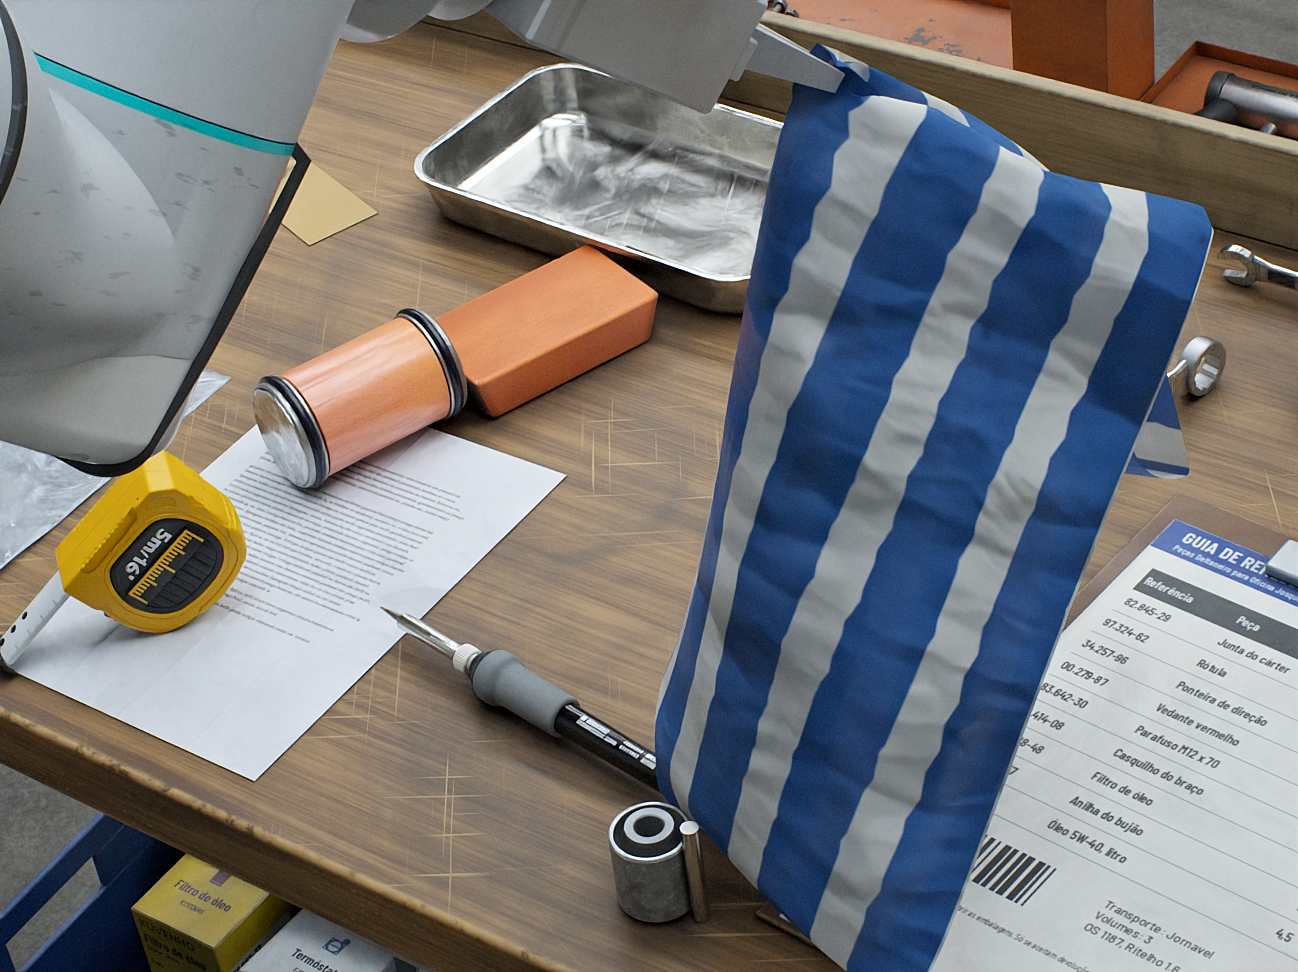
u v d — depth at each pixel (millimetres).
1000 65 2443
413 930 1201
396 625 1329
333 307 1540
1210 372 1399
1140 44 2326
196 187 713
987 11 2517
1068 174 1544
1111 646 1259
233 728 1285
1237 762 1195
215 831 1253
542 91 1652
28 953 2437
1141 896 1142
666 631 1306
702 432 1418
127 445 733
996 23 2499
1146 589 1286
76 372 713
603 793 1229
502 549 1365
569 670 1293
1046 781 1199
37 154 638
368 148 1664
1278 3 3450
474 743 1262
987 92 1545
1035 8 2292
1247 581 1282
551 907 1180
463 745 1262
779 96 1636
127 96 697
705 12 907
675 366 1464
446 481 1409
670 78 912
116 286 692
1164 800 1183
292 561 1374
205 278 728
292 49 717
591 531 1368
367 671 1307
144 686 1314
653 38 901
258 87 714
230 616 1347
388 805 1237
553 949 1161
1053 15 2285
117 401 723
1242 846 1157
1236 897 1136
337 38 741
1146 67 2349
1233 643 1252
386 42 1760
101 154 690
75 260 670
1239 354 1420
